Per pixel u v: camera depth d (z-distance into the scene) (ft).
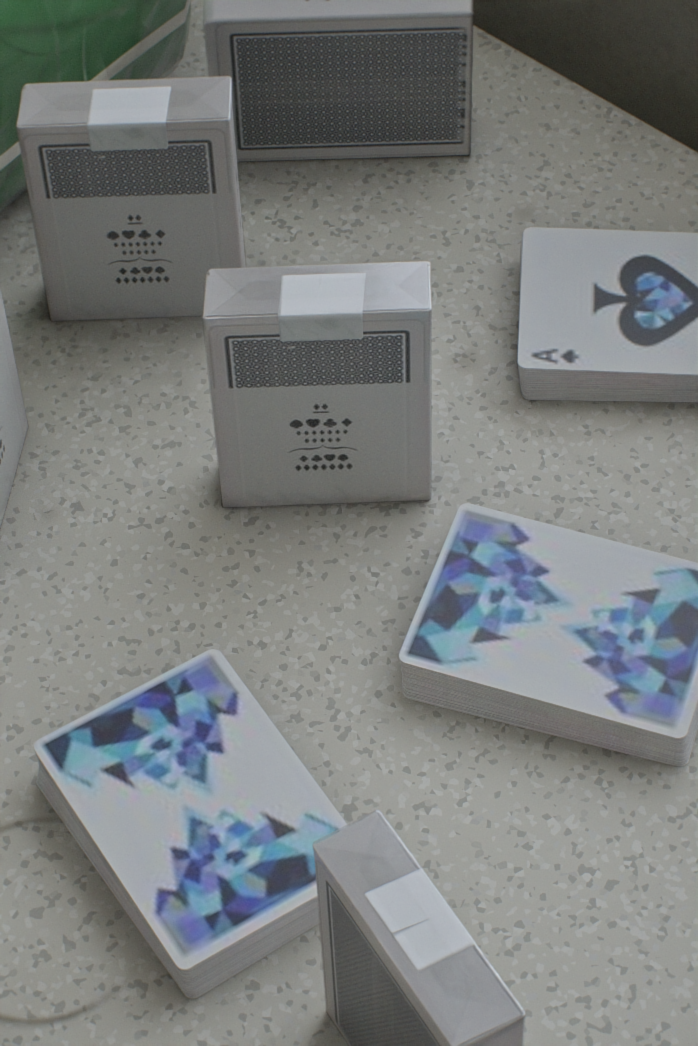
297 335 2.441
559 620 2.497
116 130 2.590
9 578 2.611
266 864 2.340
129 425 2.731
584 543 2.553
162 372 2.775
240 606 2.581
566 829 2.413
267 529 2.640
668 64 3.231
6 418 2.631
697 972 2.318
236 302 2.430
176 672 2.472
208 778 2.398
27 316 2.831
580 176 2.939
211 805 2.380
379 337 2.446
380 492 2.641
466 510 2.582
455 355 2.778
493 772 2.453
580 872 2.384
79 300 2.795
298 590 2.592
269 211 2.919
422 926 2.018
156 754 2.416
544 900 2.367
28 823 2.434
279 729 2.490
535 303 2.751
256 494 2.639
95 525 2.650
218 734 2.427
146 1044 2.290
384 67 2.849
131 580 2.605
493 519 2.574
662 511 2.640
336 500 2.650
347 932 2.093
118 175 2.642
